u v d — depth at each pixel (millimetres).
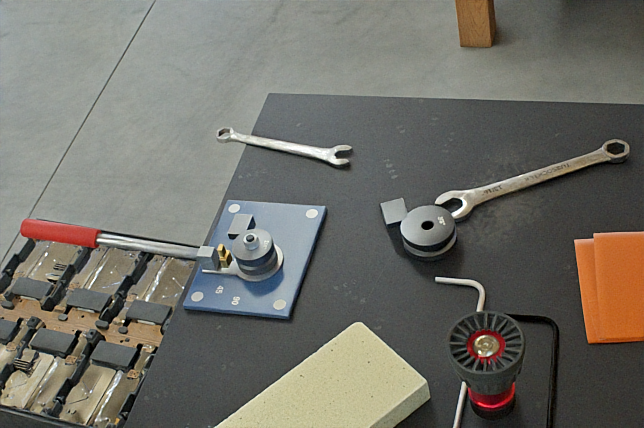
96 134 2985
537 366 1103
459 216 1259
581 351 1106
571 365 1096
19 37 3405
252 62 3080
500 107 1389
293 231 1293
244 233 1258
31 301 2390
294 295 1222
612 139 1310
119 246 1282
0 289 2438
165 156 2863
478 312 1029
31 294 2389
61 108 3100
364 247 1264
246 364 1176
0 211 2834
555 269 1187
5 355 2293
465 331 1019
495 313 1024
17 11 3516
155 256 2416
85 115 3055
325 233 1291
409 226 1233
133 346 2266
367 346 1121
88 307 2329
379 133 1398
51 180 2883
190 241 2621
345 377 1099
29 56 3319
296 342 1184
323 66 3005
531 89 2772
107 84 3139
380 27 3081
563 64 2817
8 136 3055
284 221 1308
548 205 1255
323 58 3030
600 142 1311
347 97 1462
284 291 1229
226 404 1144
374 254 1253
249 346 1193
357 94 2891
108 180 2838
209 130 2904
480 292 1177
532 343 1124
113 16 3387
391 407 1063
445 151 1351
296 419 1075
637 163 1275
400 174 1338
